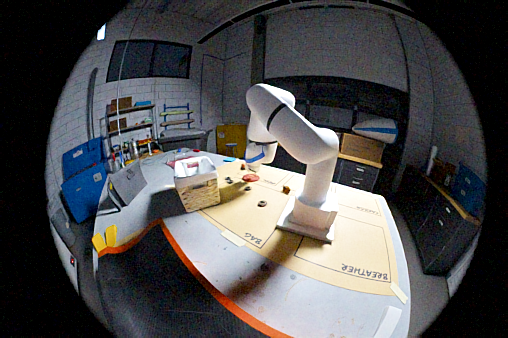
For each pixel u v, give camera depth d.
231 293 0.190
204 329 0.086
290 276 0.234
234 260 0.269
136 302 0.075
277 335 0.088
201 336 0.074
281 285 0.214
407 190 1.485
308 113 2.660
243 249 0.302
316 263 0.261
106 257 0.101
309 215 0.349
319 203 0.348
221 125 3.655
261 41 2.416
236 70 3.182
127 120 1.605
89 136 0.767
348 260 0.253
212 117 3.769
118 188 0.326
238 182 0.652
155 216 0.359
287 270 0.250
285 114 0.236
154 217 0.353
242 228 0.371
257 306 0.169
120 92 1.172
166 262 0.176
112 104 0.991
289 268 0.253
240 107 3.613
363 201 0.507
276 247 0.312
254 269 0.251
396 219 1.436
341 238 0.328
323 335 0.096
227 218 0.407
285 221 0.387
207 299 0.132
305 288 0.204
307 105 2.599
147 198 0.446
